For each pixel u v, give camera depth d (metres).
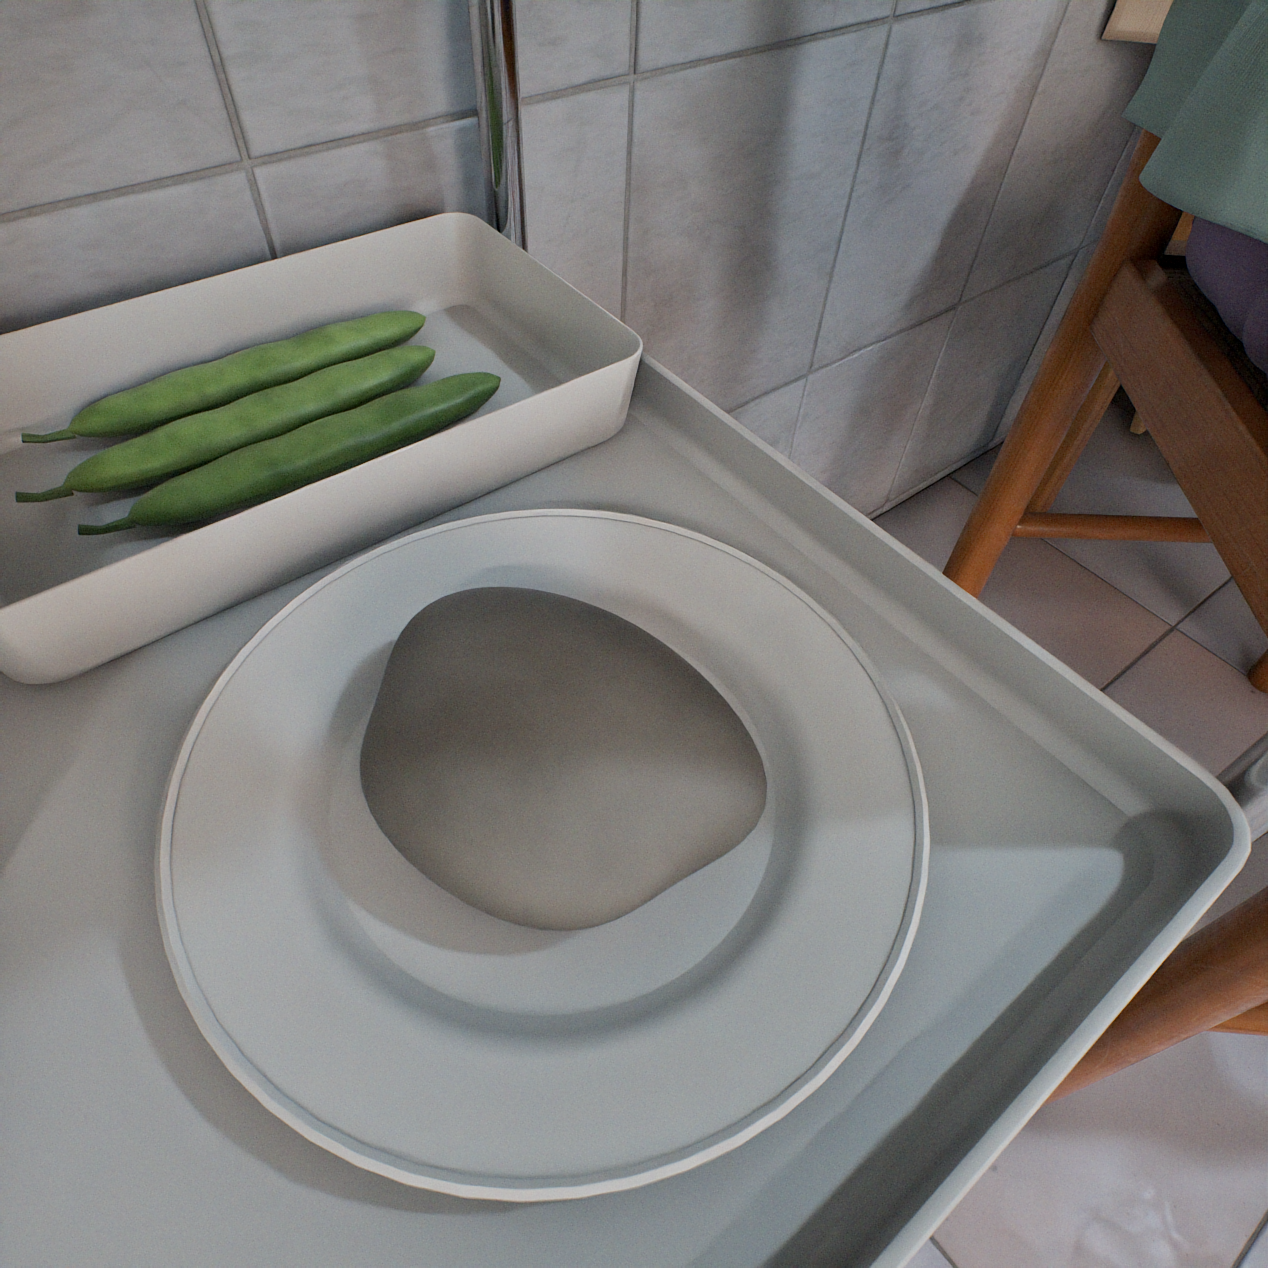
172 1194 0.177
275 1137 0.185
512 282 0.377
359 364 0.340
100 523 0.299
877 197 0.619
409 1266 0.172
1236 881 0.722
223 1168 0.181
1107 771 0.251
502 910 0.192
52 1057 0.193
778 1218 0.180
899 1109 0.194
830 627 0.263
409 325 0.368
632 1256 0.174
